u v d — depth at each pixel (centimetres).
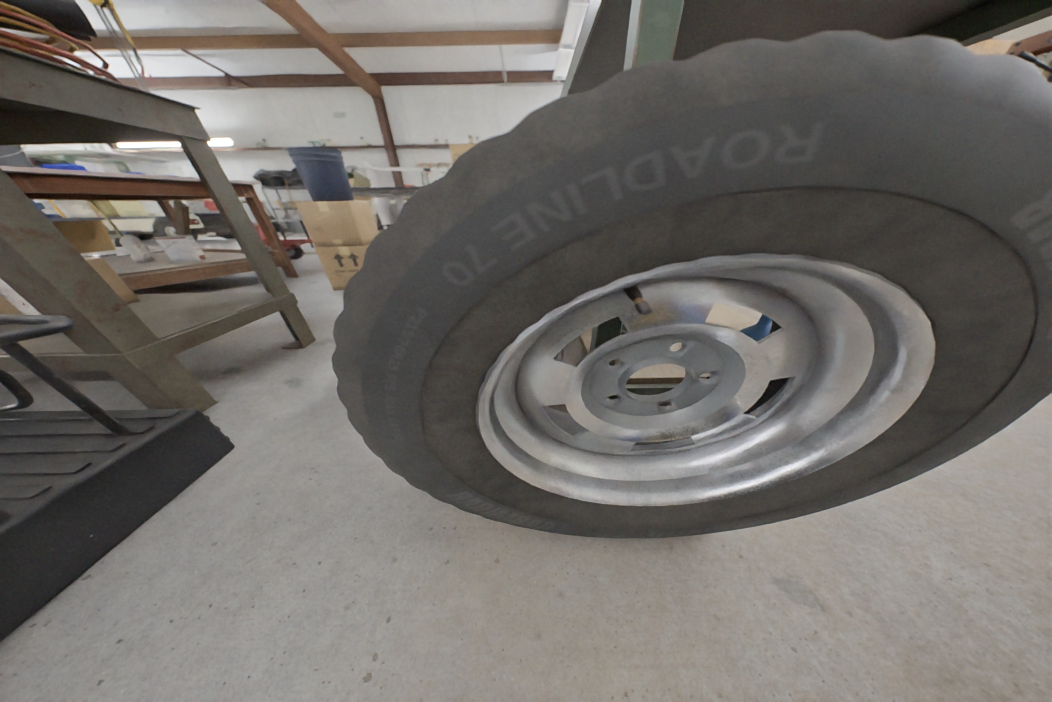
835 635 36.4
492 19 462.3
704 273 25.5
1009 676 33.1
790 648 35.4
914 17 44.8
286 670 34.4
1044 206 17.2
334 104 654.0
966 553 44.7
